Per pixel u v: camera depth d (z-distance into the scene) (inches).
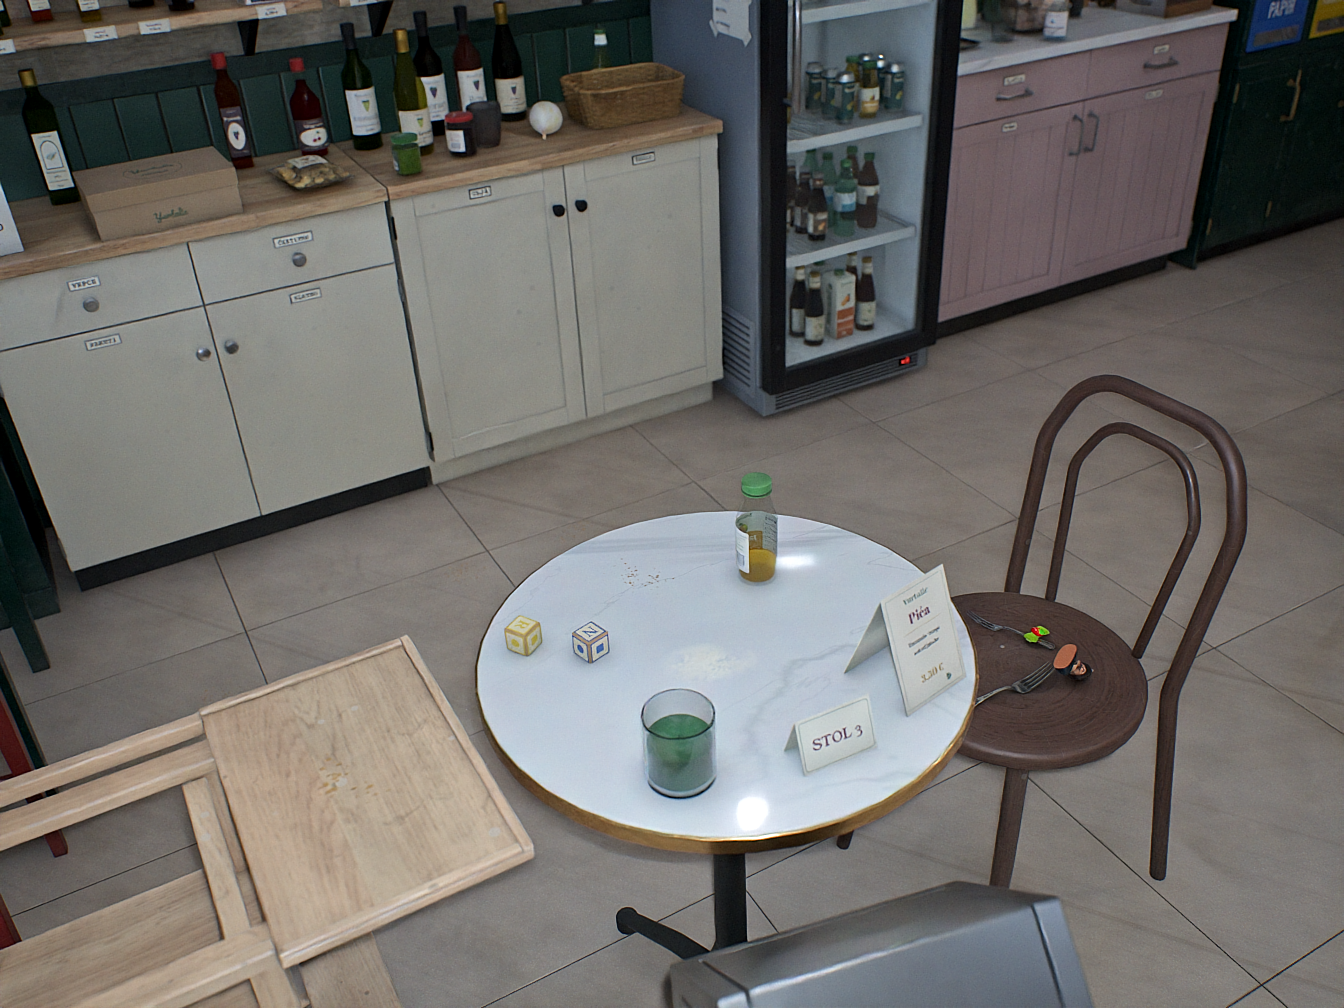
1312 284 164.93
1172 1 146.78
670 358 135.32
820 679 57.05
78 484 108.93
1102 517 119.60
